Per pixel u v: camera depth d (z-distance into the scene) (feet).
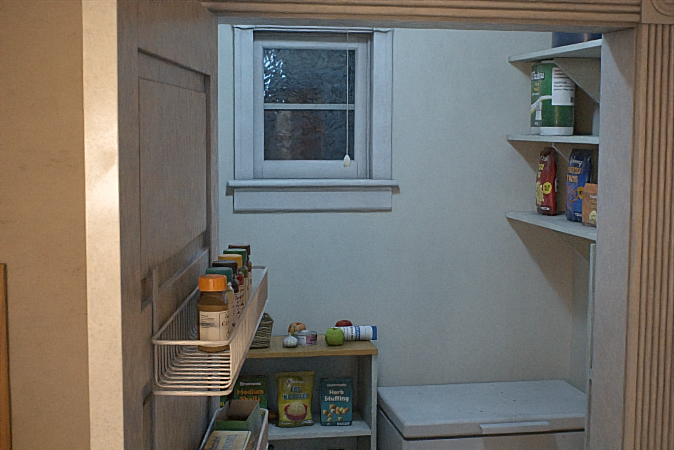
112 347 3.454
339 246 12.814
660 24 6.600
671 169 6.716
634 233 6.729
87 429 6.275
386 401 12.089
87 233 3.416
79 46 6.046
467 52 12.858
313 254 12.765
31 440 6.221
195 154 5.313
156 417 4.059
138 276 3.733
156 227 4.190
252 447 5.656
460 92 12.893
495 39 12.906
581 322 13.153
